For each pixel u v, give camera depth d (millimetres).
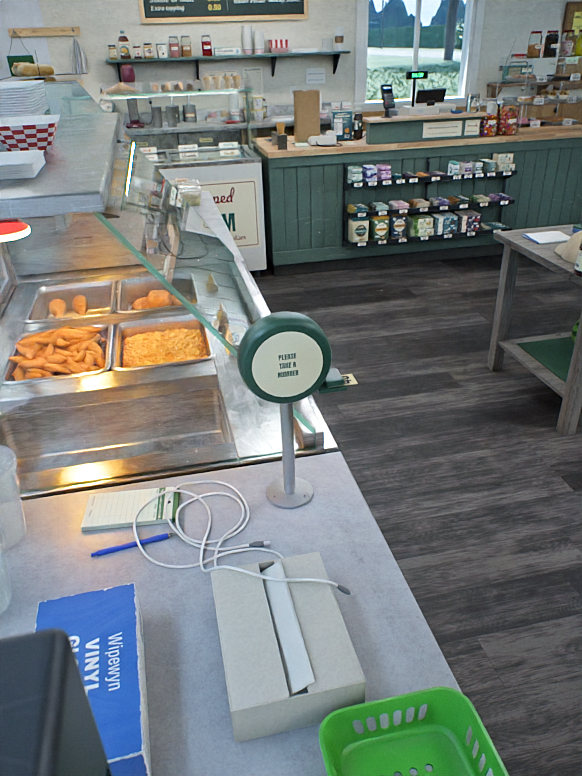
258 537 1016
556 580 2088
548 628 1921
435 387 3248
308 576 860
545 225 5106
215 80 4318
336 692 716
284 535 1019
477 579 2101
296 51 5923
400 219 4667
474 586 2075
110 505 1082
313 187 4544
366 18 6103
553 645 1868
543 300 4248
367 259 4925
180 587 928
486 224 4886
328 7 5990
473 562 2169
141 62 5872
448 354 3577
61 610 808
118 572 958
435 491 2511
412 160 4607
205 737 727
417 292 4448
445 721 722
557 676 1778
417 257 5010
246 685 718
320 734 677
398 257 4974
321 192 4575
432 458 2707
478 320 3986
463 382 3286
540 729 1645
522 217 5026
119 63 5837
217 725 740
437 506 2431
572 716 1673
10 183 986
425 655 814
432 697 720
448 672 792
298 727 733
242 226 4570
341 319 4064
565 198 5028
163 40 5825
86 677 721
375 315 4106
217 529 1036
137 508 1073
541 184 4924
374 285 4598
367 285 4603
